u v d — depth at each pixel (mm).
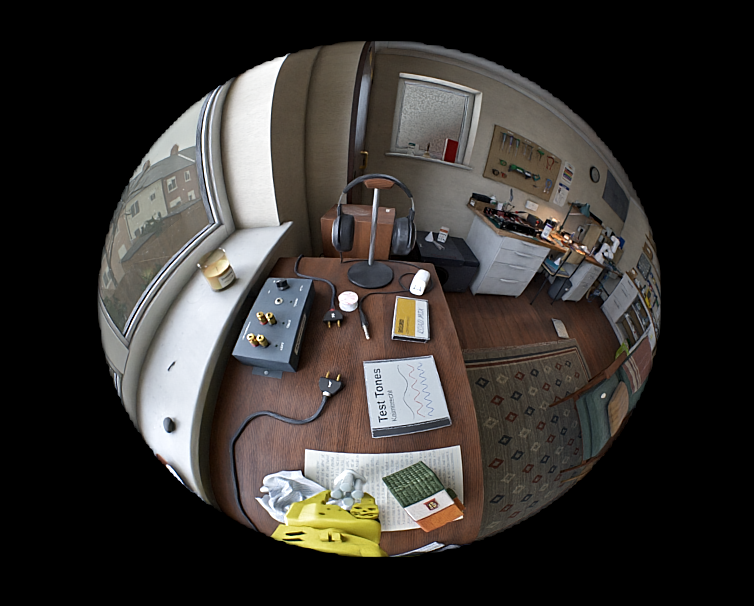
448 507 127
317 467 202
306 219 862
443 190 1583
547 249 1319
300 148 578
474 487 176
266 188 476
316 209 859
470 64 391
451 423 270
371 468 211
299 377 311
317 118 515
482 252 1621
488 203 1482
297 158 584
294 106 377
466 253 1593
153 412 126
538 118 754
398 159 1371
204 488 87
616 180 755
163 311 277
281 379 302
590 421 542
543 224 1609
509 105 760
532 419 919
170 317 282
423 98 987
